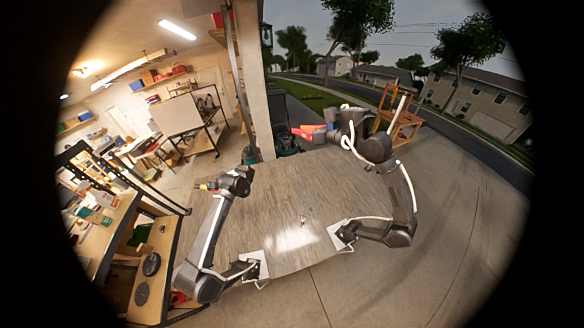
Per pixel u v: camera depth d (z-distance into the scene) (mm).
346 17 4828
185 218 557
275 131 2503
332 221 605
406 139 2308
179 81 2363
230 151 2353
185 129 1600
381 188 750
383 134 212
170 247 514
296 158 1034
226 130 3156
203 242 171
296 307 590
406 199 195
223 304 543
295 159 1024
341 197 726
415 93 394
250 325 444
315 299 640
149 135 1761
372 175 854
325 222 604
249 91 905
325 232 558
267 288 715
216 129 2616
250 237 532
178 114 1391
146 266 340
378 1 2992
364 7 3515
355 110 219
